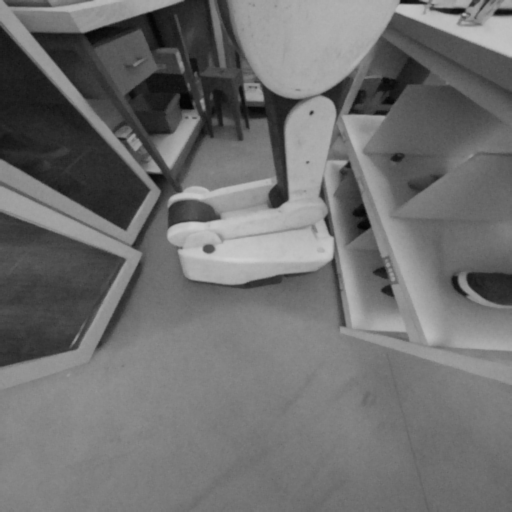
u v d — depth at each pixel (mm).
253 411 607
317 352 702
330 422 594
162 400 620
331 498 509
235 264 533
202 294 822
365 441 571
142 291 827
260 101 1621
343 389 641
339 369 673
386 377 661
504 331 369
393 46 1572
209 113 1378
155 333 733
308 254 531
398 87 1686
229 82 1172
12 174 443
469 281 380
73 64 587
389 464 545
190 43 1617
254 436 575
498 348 352
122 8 595
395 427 589
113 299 691
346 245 797
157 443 564
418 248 478
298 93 206
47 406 608
